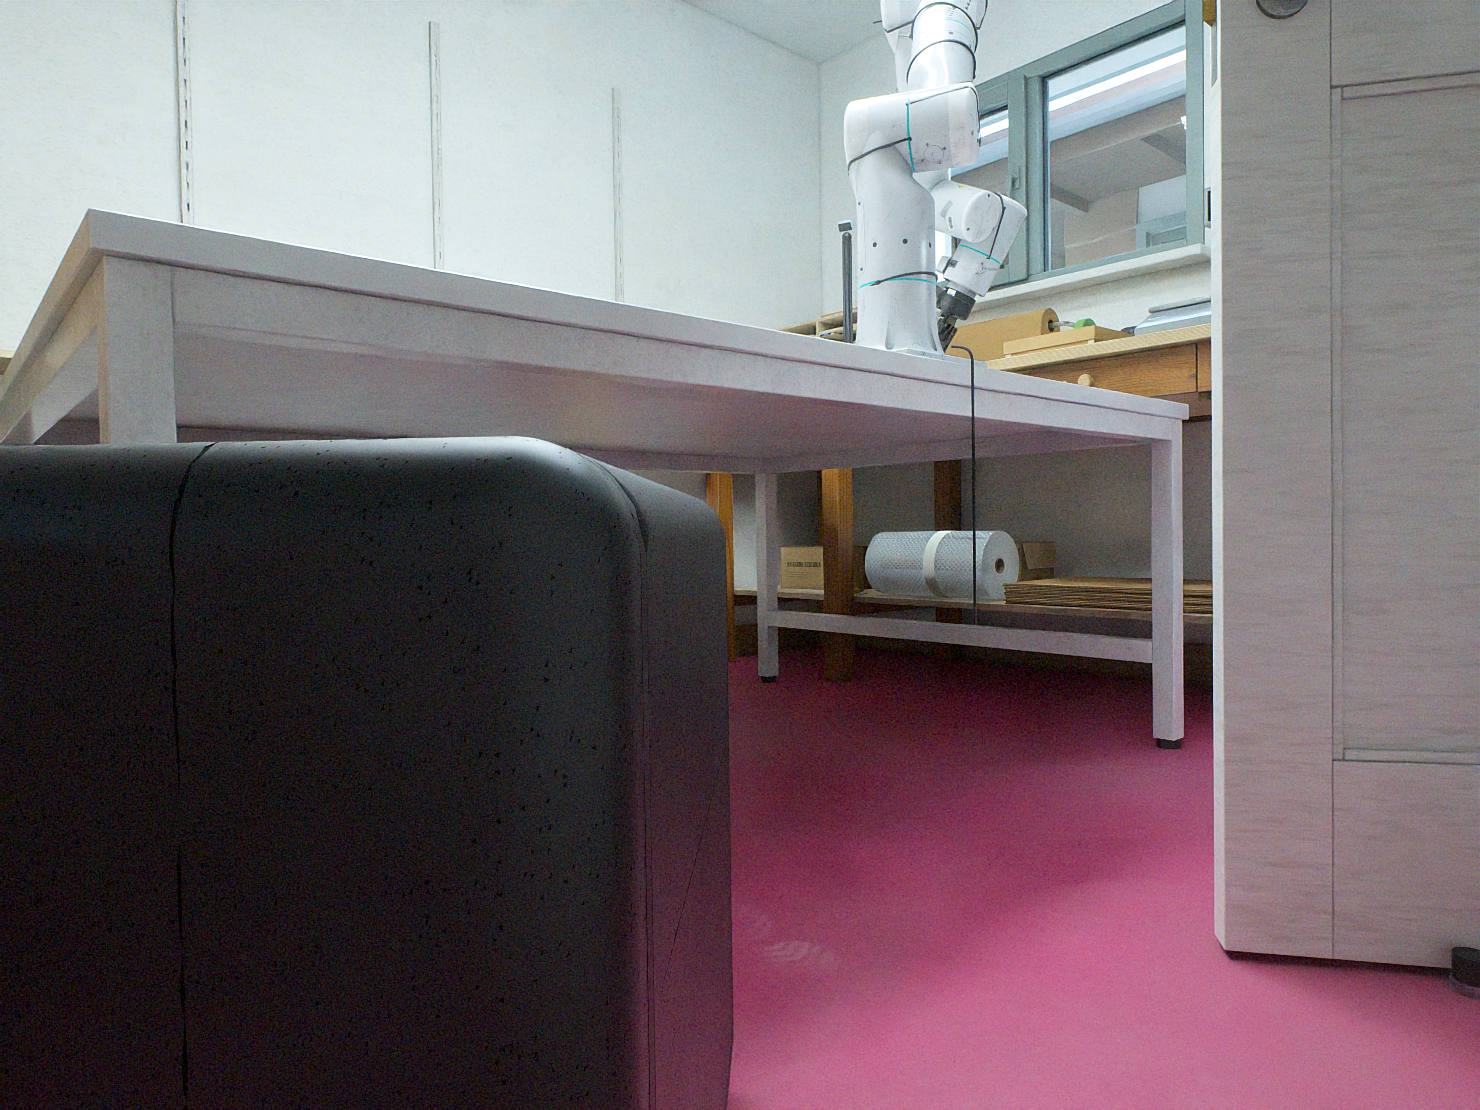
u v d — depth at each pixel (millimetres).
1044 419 1601
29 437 1557
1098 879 1239
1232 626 998
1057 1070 806
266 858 275
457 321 902
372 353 885
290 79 2453
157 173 2254
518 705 271
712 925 587
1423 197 959
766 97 3589
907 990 949
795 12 3398
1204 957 1012
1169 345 2094
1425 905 962
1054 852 1344
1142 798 1603
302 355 1124
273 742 274
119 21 2202
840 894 1201
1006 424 1580
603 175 3099
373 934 274
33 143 2095
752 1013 908
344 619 272
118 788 276
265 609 273
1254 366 988
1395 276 966
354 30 2561
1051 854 1336
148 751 276
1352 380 977
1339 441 974
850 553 2899
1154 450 1955
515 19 2884
